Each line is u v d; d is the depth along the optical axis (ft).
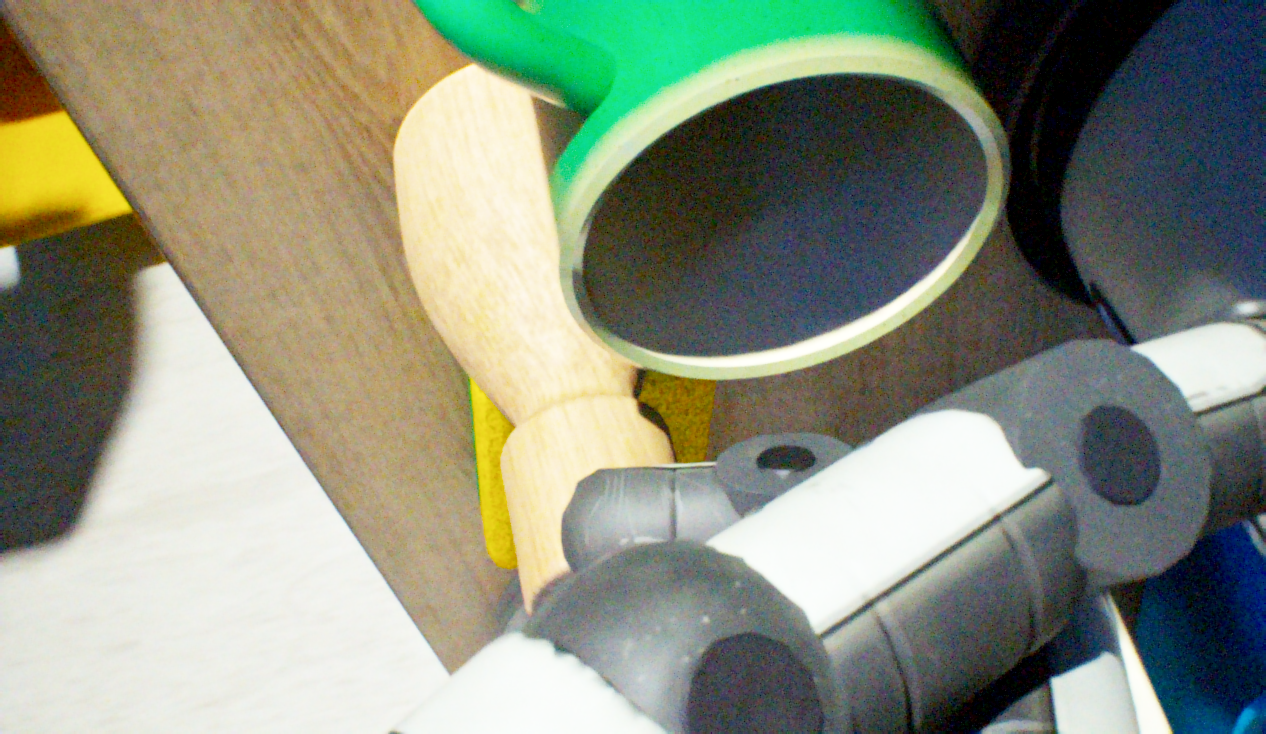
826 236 0.935
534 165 0.988
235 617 2.857
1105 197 1.059
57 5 0.948
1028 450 0.452
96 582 2.961
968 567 0.429
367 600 2.826
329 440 1.389
